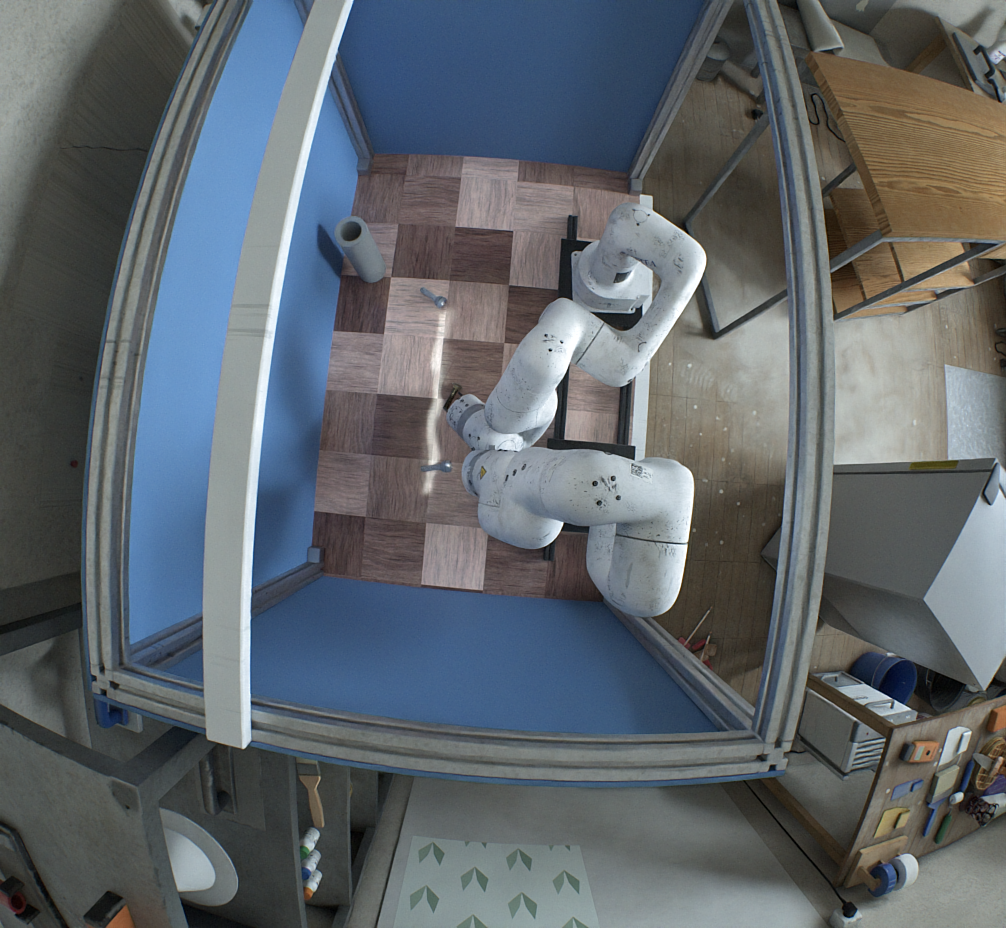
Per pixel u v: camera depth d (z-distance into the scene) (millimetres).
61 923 273
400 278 1026
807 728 1516
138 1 481
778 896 974
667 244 713
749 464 1794
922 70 1464
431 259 1028
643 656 669
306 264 831
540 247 1027
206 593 349
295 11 577
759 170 1854
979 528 927
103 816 290
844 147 1862
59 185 475
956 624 916
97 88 482
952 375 1804
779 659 363
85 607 364
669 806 1522
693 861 1203
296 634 635
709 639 1764
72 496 589
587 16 610
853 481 1521
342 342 1021
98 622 368
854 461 1791
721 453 1797
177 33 604
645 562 494
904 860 836
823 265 374
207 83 408
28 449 499
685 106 1871
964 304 1821
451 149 1015
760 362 1813
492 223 1031
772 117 404
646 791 1630
